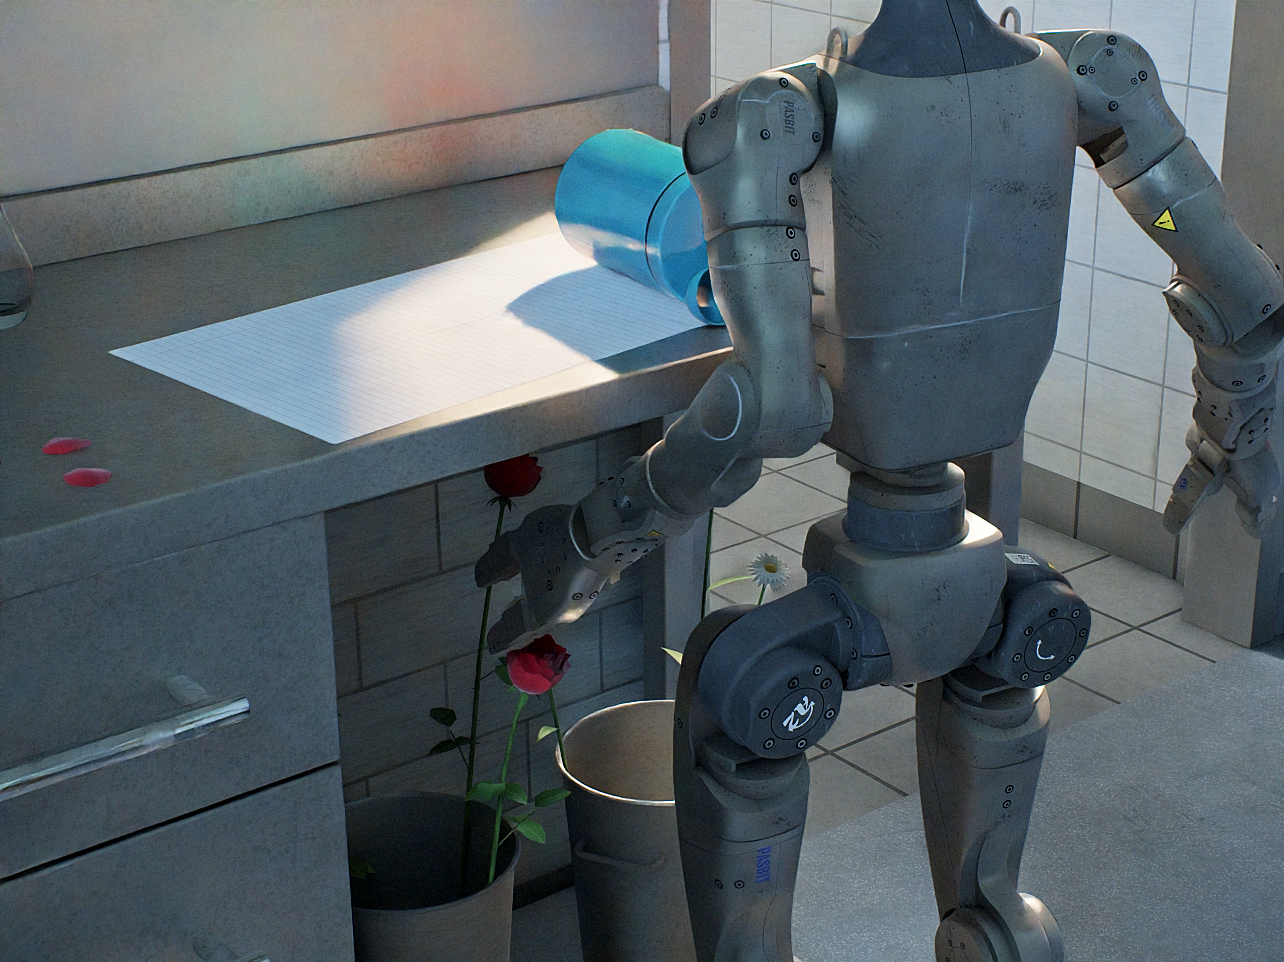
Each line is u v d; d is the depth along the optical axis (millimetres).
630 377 1626
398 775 2325
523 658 1822
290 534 1503
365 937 1924
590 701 2461
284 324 1743
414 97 2090
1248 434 1811
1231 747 2955
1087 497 3547
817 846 2737
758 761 1731
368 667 2260
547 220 2016
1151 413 3400
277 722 1542
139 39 1906
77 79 1883
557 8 2159
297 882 1594
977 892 1894
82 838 1473
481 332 1718
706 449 1496
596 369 1636
